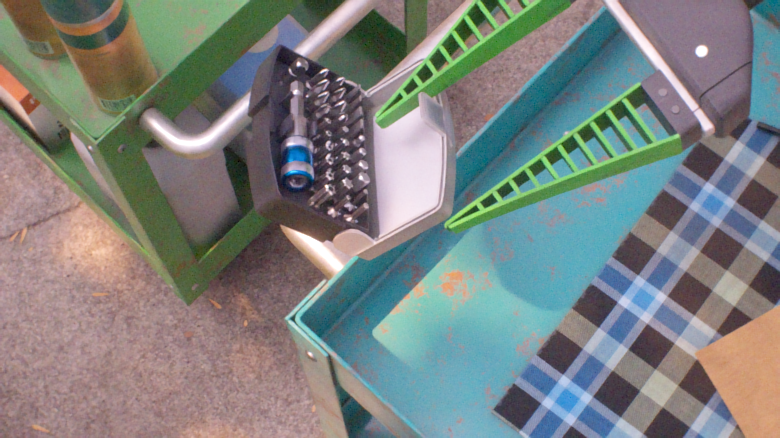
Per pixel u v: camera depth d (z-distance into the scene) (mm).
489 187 841
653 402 782
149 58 1088
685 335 798
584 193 838
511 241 826
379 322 808
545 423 779
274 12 1122
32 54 1135
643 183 840
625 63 874
